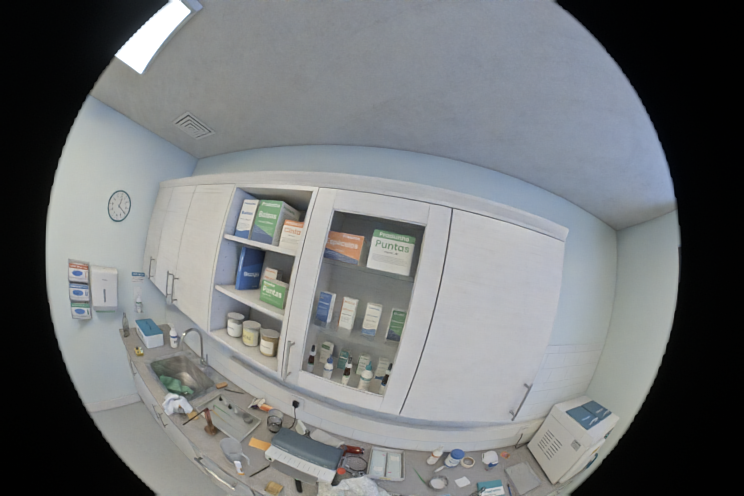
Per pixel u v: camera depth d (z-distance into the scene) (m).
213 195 0.762
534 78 0.253
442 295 0.538
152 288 1.068
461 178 0.885
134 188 0.737
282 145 1.100
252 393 0.953
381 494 0.388
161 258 0.835
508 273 0.504
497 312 0.498
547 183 0.718
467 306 0.520
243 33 0.256
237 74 0.463
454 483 0.412
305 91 0.615
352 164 0.999
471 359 0.495
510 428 0.600
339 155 1.021
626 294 0.407
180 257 0.777
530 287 0.482
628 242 0.431
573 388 0.545
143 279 0.961
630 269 0.395
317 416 0.865
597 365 0.501
